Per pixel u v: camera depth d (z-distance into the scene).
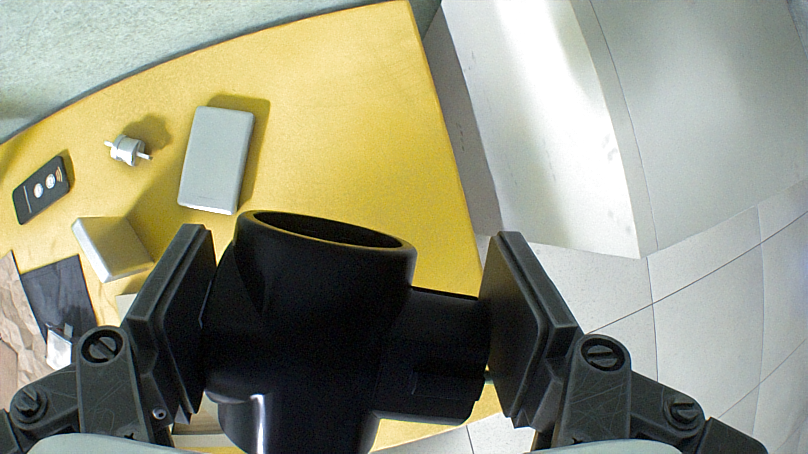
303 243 0.087
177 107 0.424
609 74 0.253
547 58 0.305
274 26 0.478
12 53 0.257
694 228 0.264
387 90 0.454
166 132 0.422
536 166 0.382
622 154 0.254
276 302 0.087
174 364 0.074
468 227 0.468
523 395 0.086
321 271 0.087
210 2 0.367
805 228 1.210
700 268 1.105
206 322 0.086
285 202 0.442
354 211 0.451
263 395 0.089
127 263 0.359
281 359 0.087
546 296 0.085
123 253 0.363
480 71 0.446
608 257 1.054
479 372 0.101
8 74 0.284
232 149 0.419
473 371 0.101
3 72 0.274
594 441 0.055
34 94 0.358
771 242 1.165
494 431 1.020
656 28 0.259
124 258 0.359
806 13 0.301
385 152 0.455
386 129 0.455
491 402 0.474
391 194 0.456
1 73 0.273
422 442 0.995
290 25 0.440
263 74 0.436
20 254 0.391
